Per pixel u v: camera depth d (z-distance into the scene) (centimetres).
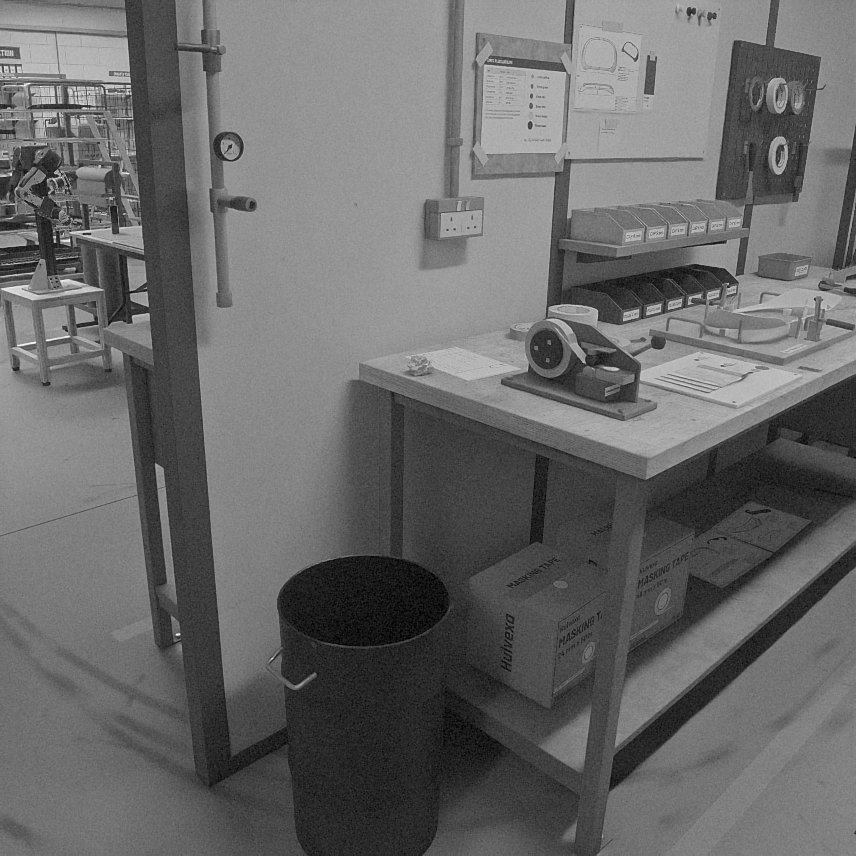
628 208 226.4
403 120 170.7
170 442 154.6
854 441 268.1
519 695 183.1
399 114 169.6
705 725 203.7
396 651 142.3
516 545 240.7
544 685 177.9
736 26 251.4
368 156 167.0
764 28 263.7
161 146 136.3
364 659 141.3
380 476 184.9
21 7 992.8
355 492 189.5
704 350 191.5
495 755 193.2
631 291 220.6
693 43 235.7
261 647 181.8
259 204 152.5
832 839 169.8
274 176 153.1
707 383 163.8
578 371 158.1
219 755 180.9
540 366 159.9
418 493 204.7
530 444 151.7
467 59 178.5
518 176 199.8
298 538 181.0
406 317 186.2
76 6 1036.9
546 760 167.9
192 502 159.1
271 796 179.7
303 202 159.1
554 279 219.7
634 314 216.4
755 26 259.4
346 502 188.3
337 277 169.7
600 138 216.6
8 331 463.6
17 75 646.8
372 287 176.9
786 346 189.7
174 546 164.1
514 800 180.1
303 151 156.1
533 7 188.2
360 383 181.8
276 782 183.6
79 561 272.6
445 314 194.7
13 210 1001.6
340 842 157.6
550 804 179.1
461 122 182.2
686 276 242.4
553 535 253.3
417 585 168.5
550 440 143.1
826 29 295.4
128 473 340.5
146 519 215.0
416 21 166.2
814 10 285.1
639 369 148.5
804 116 294.6
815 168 318.3
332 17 152.5
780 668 225.7
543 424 143.4
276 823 172.6
